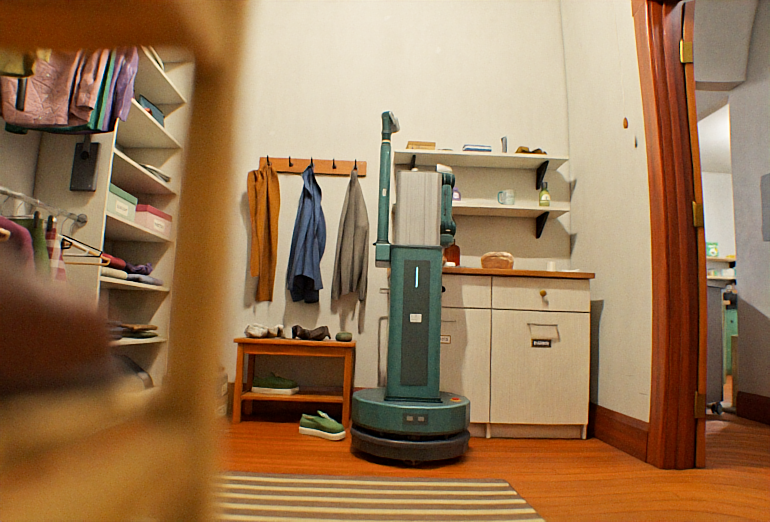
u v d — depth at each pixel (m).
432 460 1.930
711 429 2.479
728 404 3.168
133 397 0.230
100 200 2.054
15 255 0.192
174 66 2.950
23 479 1.398
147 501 0.182
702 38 3.008
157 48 0.282
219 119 0.261
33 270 0.192
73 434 0.172
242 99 0.286
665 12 1.925
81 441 0.177
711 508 1.378
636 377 2.053
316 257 2.704
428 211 2.009
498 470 1.814
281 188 2.898
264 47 2.983
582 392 2.337
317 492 1.504
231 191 0.272
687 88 1.909
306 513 1.330
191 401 0.246
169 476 0.205
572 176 2.865
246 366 2.798
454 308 2.374
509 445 2.209
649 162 1.967
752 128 2.894
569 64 2.904
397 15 3.007
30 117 1.673
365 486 1.581
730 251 6.232
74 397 0.198
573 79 2.848
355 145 2.925
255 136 2.928
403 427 1.805
